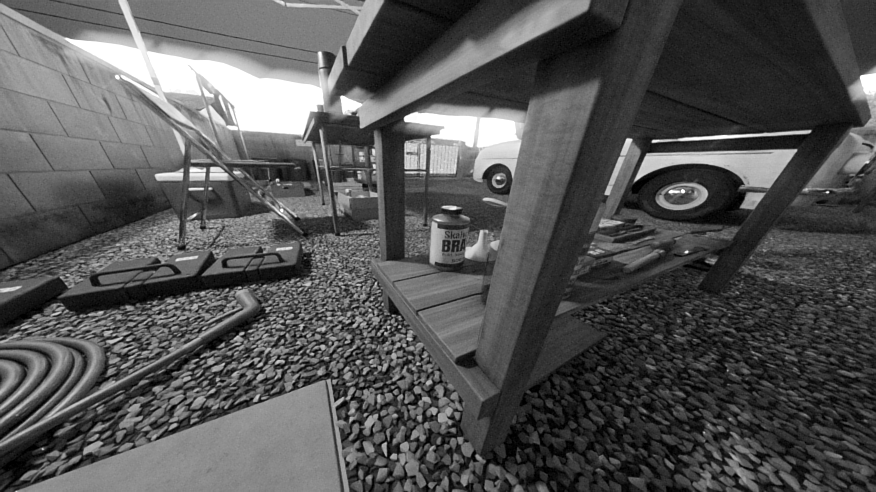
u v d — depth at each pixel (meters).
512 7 0.119
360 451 0.300
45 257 0.854
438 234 0.425
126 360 0.429
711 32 0.182
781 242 1.251
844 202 3.004
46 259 0.843
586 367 0.432
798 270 0.887
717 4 0.152
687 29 0.179
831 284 0.783
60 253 0.902
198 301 0.608
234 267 0.697
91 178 1.150
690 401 0.372
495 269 0.201
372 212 1.534
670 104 0.381
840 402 0.377
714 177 1.487
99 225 1.140
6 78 0.877
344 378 0.402
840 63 0.241
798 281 0.799
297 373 0.410
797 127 0.544
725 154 1.398
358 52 0.228
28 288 0.555
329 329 0.514
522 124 2.816
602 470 0.284
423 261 0.499
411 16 0.171
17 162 0.856
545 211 0.149
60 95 1.079
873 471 0.290
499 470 0.280
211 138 3.057
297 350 0.458
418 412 0.347
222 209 1.466
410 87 0.226
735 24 0.172
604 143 0.131
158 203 1.643
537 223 0.156
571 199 0.140
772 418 0.352
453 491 0.264
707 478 0.278
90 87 1.261
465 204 2.299
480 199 2.647
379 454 0.298
